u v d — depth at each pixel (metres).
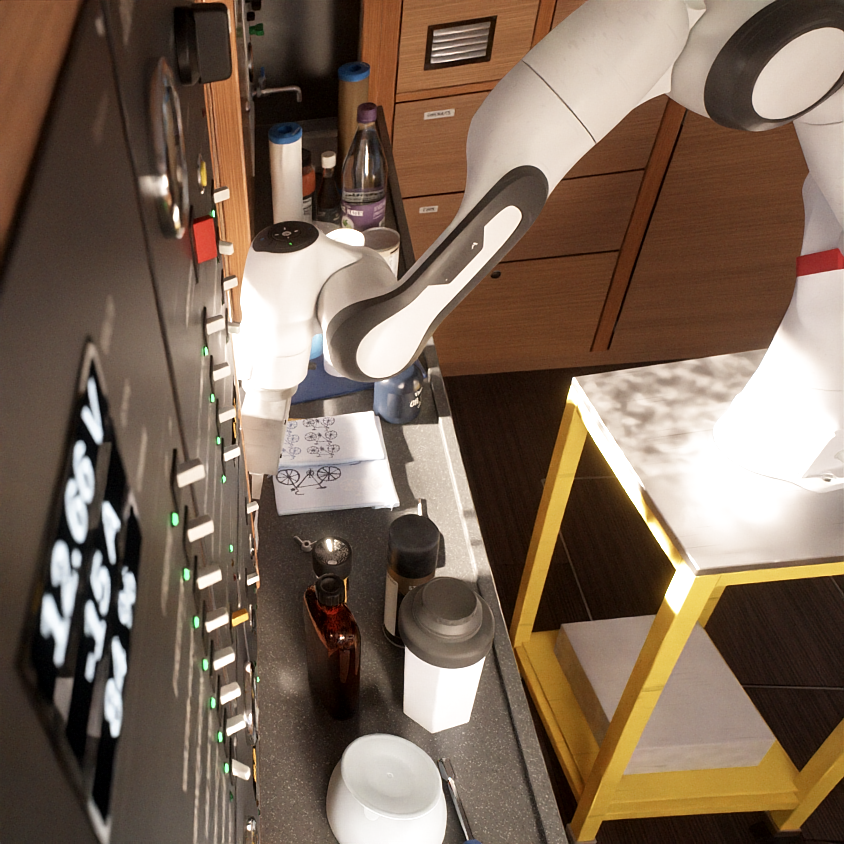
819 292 1.081
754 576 1.141
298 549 1.228
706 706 1.645
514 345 2.690
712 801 1.647
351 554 1.014
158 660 0.337
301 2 2.548
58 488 0.205
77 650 0.215
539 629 2.142
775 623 2.106
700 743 1.600
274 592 1.181
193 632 0.448
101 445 0.252
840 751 1.509
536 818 0.949
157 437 0.363
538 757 0.977
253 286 0.938
